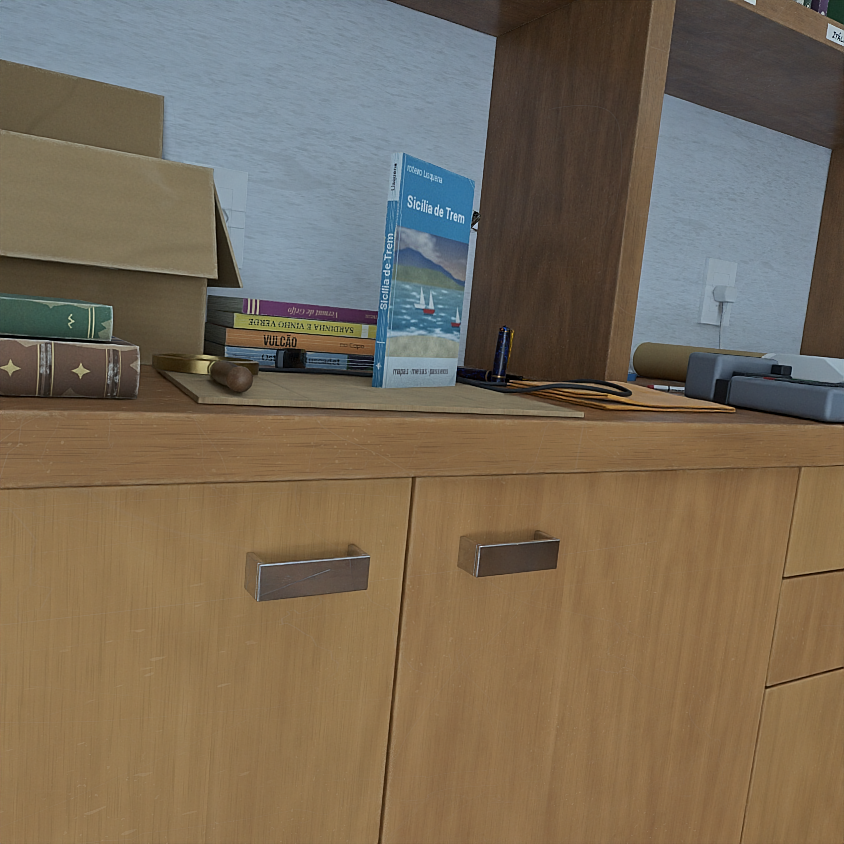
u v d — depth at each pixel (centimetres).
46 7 85.4
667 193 137.5
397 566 54.9
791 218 156.0
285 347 85.4
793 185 154.7
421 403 56.1
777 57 112.0
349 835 56.5
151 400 47.6
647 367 135.9
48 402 42.8
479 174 117.1
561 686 65.3
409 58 108.3
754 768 82.3
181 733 48.6
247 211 100.2
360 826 56.9
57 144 64.7
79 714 45.2
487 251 115.8
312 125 102.7
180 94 93.8
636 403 71.3
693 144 138.8
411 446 51.5
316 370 79.3
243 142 98.5
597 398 70.5
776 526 77.3
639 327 139.3
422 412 54.6
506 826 64.7
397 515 54.2
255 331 83.7
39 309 43.6
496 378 86.2
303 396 53.4
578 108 99.1
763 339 157.6
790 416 82.2
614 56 93.7
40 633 43.4
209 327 90.5
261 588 47.0
